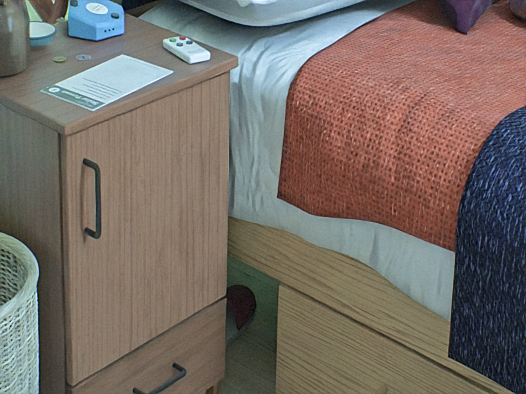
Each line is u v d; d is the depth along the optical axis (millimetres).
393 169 2143
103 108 2057
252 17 2304
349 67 2299
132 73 2191
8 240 2143
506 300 2020
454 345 2108
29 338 2036
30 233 2138
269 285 2958
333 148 2221
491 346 2058
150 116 2161
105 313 2182
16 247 2128
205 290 2388
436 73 2288
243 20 2342
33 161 2088
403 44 2409
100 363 2200
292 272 2412
